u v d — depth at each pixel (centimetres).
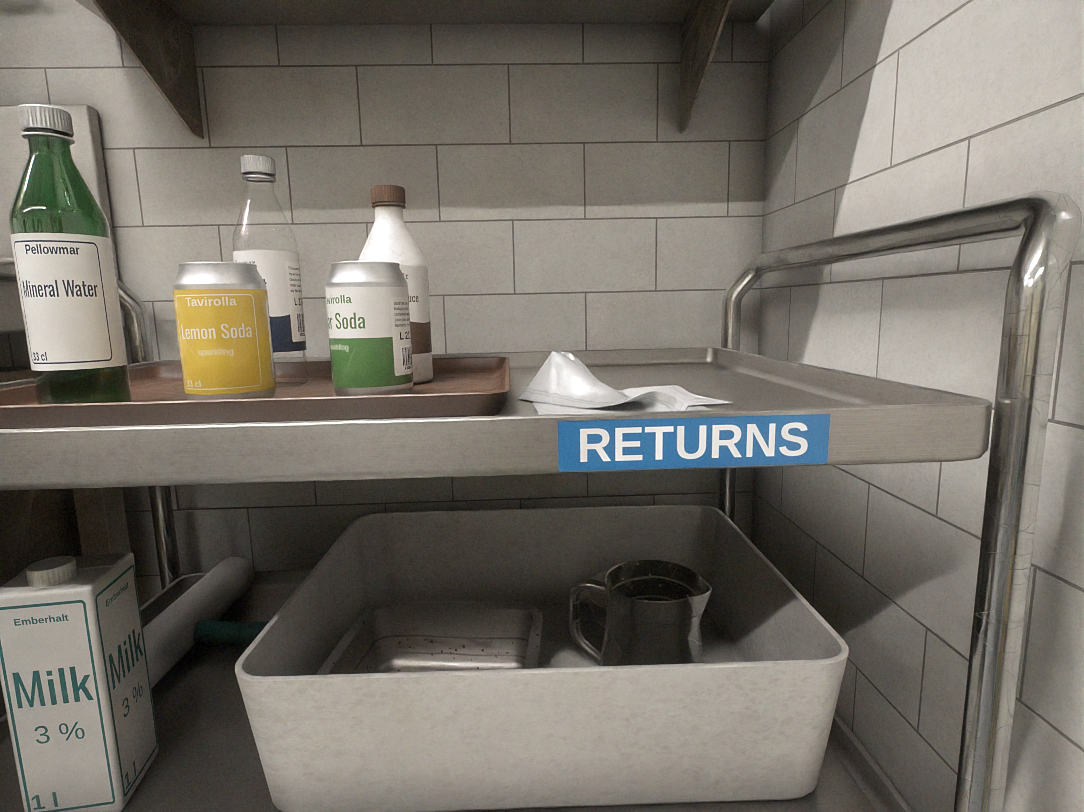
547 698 44.2
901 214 55.0
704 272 86.9
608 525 79.0
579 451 33.6
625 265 86.3
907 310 54.5
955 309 48.5
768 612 59.8
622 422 33.4
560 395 49.8
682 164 84.4
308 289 85.3
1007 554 35.3
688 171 84.6
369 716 44.3
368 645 62.5
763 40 82.2
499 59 81.4
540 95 82.3
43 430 32.4
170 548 84.1
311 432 32.9
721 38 82.0
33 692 45.0
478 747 45.2
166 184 82.4
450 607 64.8
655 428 33.5
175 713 59.4
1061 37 38.5
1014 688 36.6
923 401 40.6
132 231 83.2
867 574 62.0
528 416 33.3
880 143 57.8
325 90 81.2
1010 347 34.1
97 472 32.8
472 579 79.1
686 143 84.0
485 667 64.4
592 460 33.7
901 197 54.9
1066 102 38.3
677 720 45.0
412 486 90.4
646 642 52.3
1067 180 38.3
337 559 67.9
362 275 47.9
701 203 85.3
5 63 79.3
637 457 33.7
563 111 82.7
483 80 81.7
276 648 51.4
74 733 46.0
